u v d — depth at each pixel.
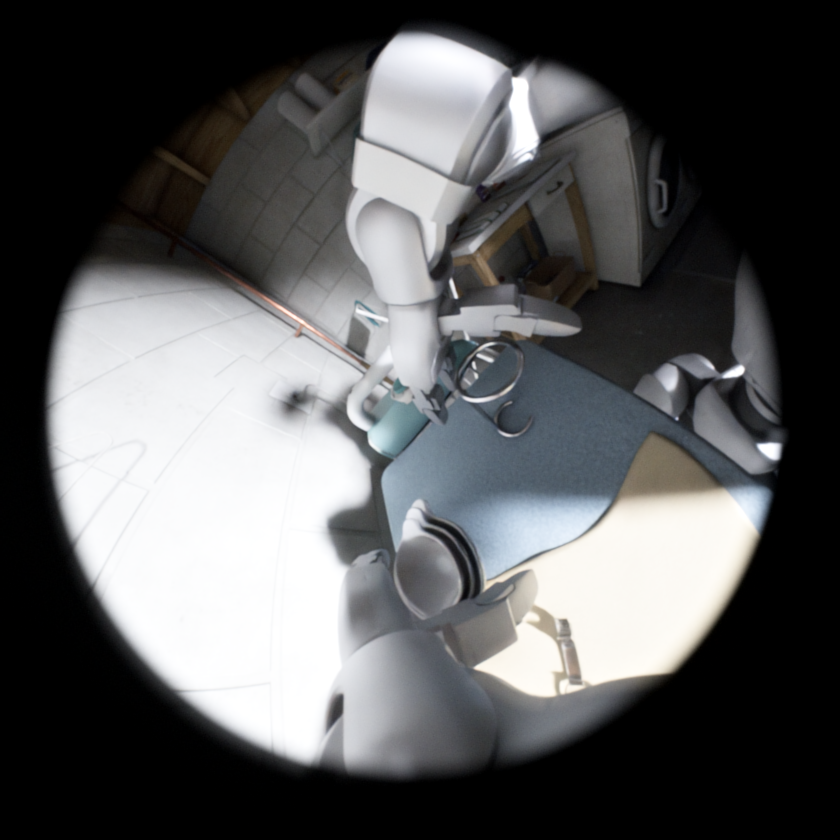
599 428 0.135
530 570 0.097
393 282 0.089
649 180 0.290
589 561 0.096
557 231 0.861
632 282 0.693
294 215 0.700
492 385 0.255
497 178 0.097
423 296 0.095
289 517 0.264
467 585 0.129
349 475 0.442
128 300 0.192
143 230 0.293
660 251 0.546
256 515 0.223
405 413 0.319
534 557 0.128
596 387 0.150
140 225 0.287
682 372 0.160
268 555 0.195
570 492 0.133
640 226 0.441
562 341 1.010
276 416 0.396
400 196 0.051
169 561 0.102
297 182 0.602
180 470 0.172
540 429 0.180
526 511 0.154
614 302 0.802
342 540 0.299
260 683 0.078
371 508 0.411
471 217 0.822
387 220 0.062
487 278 0.728
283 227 0.717
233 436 0.278
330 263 0.918
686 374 0.153
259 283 0.840
